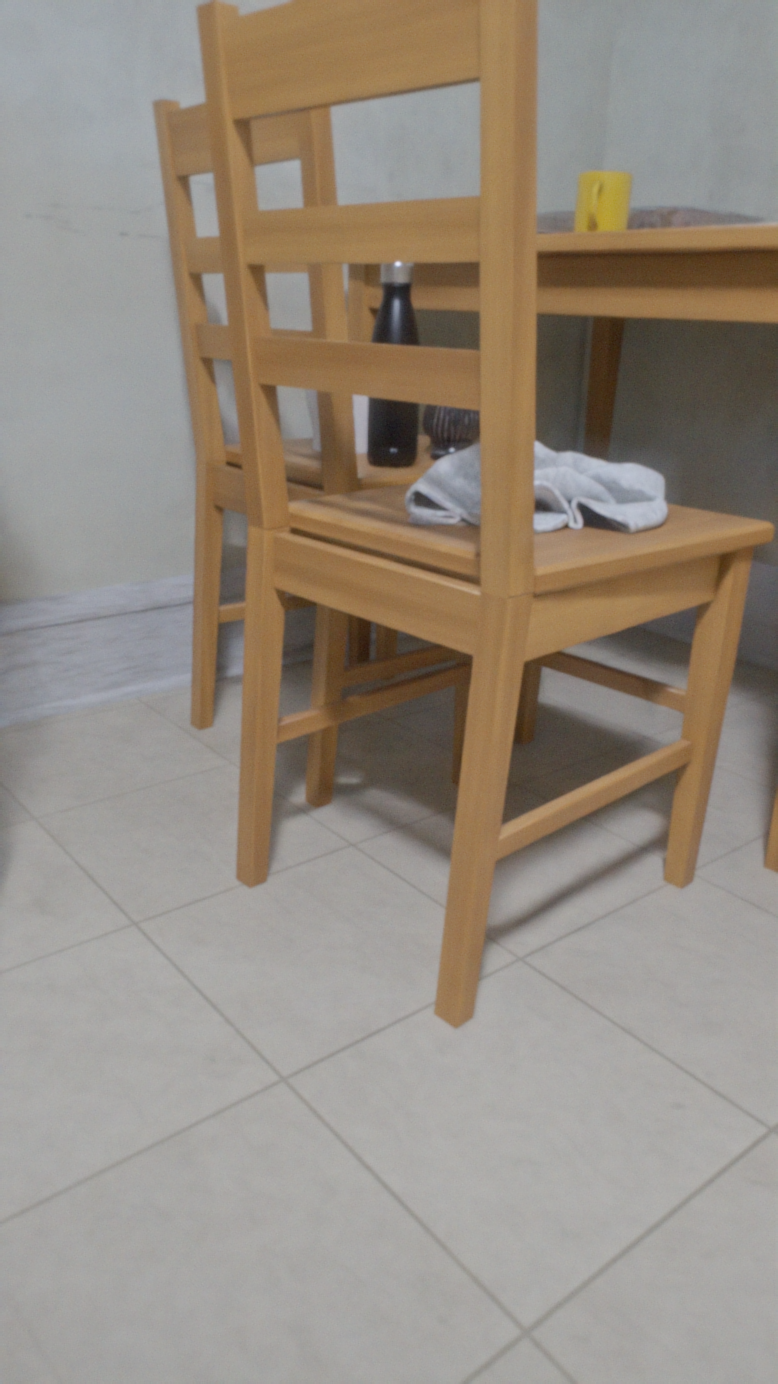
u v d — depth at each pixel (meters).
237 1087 0.903
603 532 1.016
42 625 1.632
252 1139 0.848
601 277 1.301
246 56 0.873
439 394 0.841
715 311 1.186
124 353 1.600
